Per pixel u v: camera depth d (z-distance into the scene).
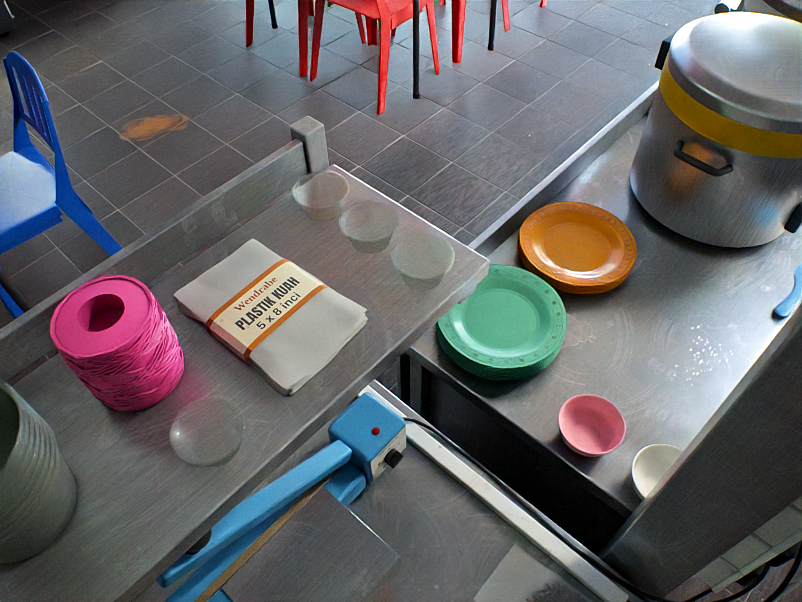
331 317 0.595
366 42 3.461
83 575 0.467
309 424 0.545
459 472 0.987
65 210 2.070
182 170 2.812
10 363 0.569
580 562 0.896
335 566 0.859
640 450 1.015
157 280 2.403
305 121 0.717
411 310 0.619
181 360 0.574
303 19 3.078
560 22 3.562
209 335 0.606
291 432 0.539
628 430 1.096
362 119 3.010
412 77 3.229
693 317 1.246
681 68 1.171
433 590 0.893
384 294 0.632
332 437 0.954
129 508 0.500
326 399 0.559
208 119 3.047
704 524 0.691
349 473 0.947
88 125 3.052
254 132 2.970
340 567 0.858
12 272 2.450
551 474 1.246
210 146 2.913
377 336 0.600
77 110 3.138
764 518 0.611
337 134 2.941
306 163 0.737
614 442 1.052
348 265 0.657
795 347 0.465
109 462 0.525
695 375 1.162
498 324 1.192
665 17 3.590
